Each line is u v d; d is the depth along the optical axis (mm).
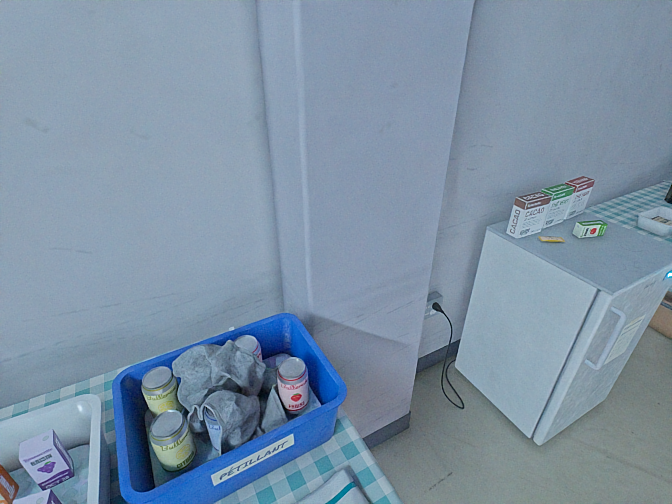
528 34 1266
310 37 714
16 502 587
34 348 943
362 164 907
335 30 731
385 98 855
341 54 759
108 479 749
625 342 1472
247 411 735
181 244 1007
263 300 1231
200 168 941
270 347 990
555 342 1370
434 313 1688
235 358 820
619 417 1722
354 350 1230
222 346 841
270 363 968
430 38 841
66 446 779
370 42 777
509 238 1432
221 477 692
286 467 792
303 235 938
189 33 802
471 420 1705
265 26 817
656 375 1927
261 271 1174
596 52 1480
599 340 1295
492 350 1664
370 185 949
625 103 1747
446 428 1671
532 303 1415
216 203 1002
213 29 819
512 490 1452
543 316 1387
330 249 981
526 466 1531
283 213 1033
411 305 1271
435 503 1412
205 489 686
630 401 1795
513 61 1289
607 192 2063
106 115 796
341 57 762
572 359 1327
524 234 1436
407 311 1275
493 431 1660
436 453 1575
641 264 1281
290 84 779
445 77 910
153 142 863
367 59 791
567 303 1289
